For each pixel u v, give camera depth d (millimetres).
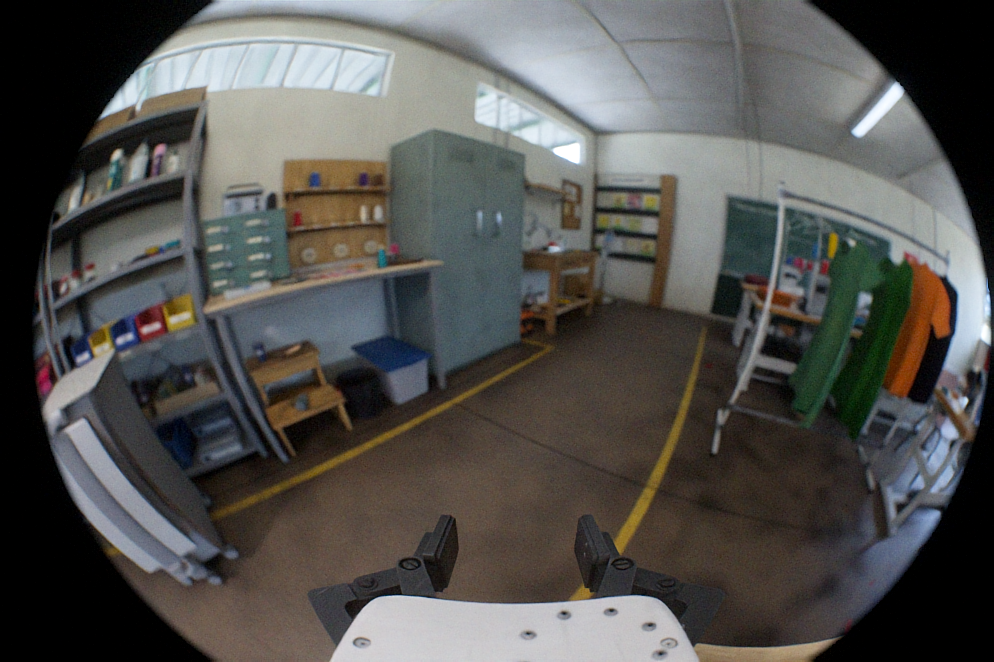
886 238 1364
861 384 675
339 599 55
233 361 806
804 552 439
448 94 1681
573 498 1028
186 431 838
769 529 647
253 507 729
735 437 1281
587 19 922
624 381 1973
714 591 53
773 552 527
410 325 1998
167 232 673
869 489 493
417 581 72
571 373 2094
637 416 1569
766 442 1183
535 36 1233
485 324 2187
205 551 336
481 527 886
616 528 858
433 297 1579
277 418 1071
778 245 902
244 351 1233
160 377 772
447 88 1644
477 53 1511
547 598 584
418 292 1815
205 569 269
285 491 880
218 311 723
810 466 895
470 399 1750
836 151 1356
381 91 1325
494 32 1180
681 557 667
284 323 1417
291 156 1099
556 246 3062
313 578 522
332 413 1496
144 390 574
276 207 1035
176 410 648
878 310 611
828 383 743
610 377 2032
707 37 740
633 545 767
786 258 2640
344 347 1797
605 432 1445
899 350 506
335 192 1408
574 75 1878
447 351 1954
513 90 2148
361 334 1882
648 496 997
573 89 2205
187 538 262
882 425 888
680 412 1576
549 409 1663
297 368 1268
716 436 1264
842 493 610
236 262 926
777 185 2362
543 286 3591
